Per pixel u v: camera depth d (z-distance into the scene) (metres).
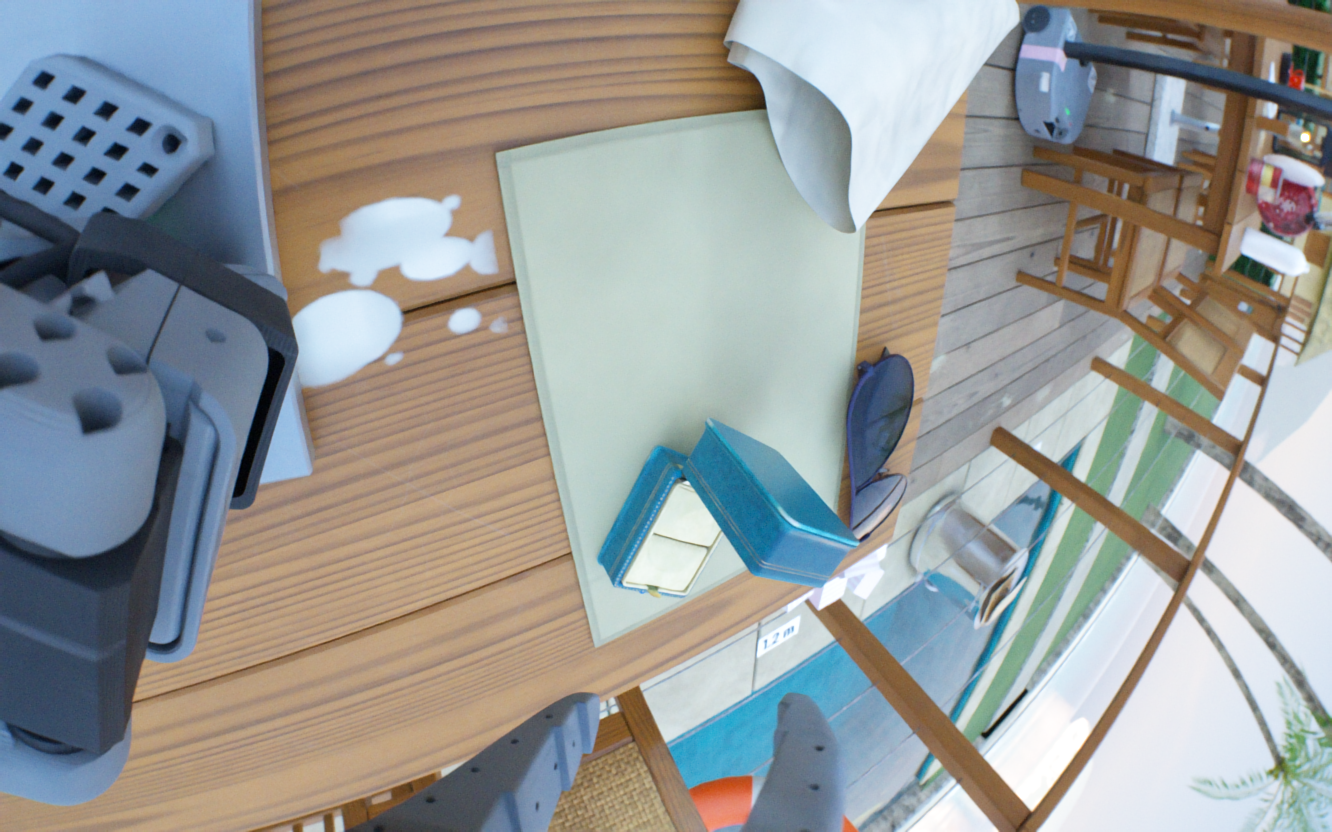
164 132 0.097
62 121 0.079
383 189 0.157
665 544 0.250
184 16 0.097
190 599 0.067
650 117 0.189
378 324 0.173
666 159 0.196
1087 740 1.027
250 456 0.113
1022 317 1.913
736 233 0.224
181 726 0.188
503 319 0.195
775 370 0.267
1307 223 0.930
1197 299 1.530
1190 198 1.480
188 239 0.121
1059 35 1.159
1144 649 1.177
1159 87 1.858
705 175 0.206
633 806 0.546
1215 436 1.938
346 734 0.238
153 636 0.065
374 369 0.179
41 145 0.083
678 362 0.237
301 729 0.223
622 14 0.168
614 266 0.205
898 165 0.208
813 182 0.229
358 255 0.161
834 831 0.061
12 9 0.066
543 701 0.295
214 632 0.182
